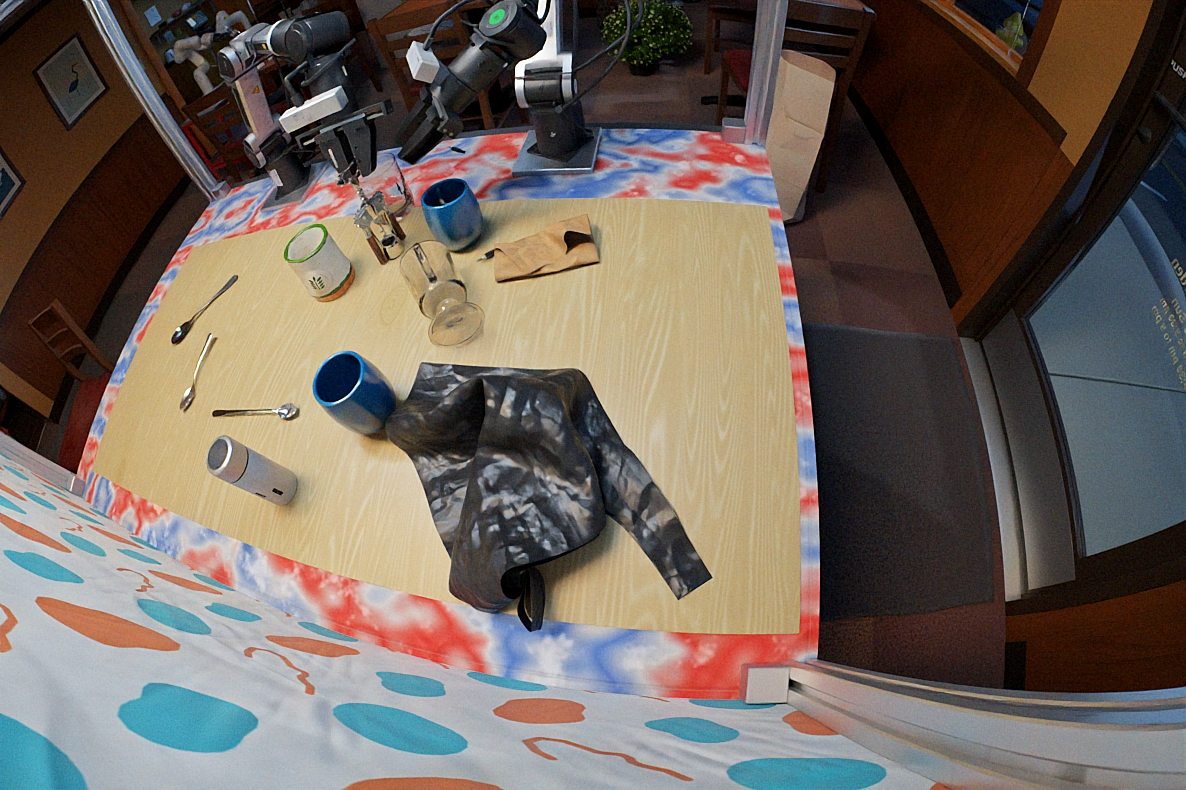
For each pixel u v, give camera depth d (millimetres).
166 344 651
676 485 471
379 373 487
